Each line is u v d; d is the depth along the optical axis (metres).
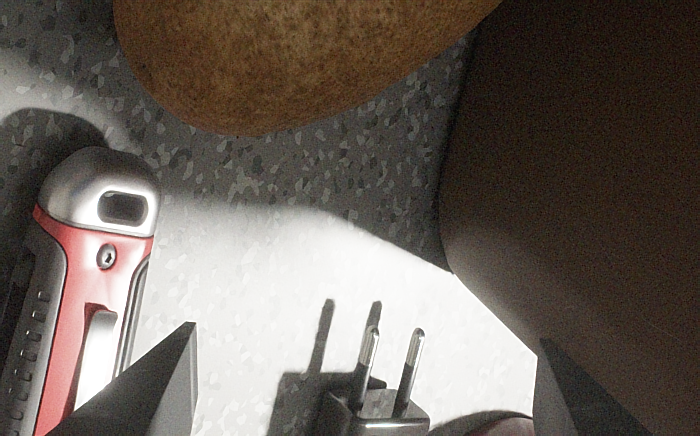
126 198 0.341
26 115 0.329
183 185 0.361
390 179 0.403
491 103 0.394
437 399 0.442
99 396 0.181
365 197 0.399
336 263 0.400
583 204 0.363
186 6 0.288
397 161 0.402
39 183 0.336
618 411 0.182
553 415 0.191
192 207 0.365
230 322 0.383
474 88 0.400
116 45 0.337
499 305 0.396
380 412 0.406
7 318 0.333
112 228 0.330
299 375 0.404
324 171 0.387
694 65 0.339
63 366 0.331
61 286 0.325
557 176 0.371
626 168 0.352
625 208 0.352
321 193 0.389
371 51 0.296
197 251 0.370
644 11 0.353
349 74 0.297
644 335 0.343
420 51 0.306
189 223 0.366
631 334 0.346
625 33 0.357
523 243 0.379
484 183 0.393
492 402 0.458
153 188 0.335
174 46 0.291
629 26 0.356
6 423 0.328
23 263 0.329
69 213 0.323
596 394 0.186
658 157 0.345
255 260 0.382
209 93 0.291
